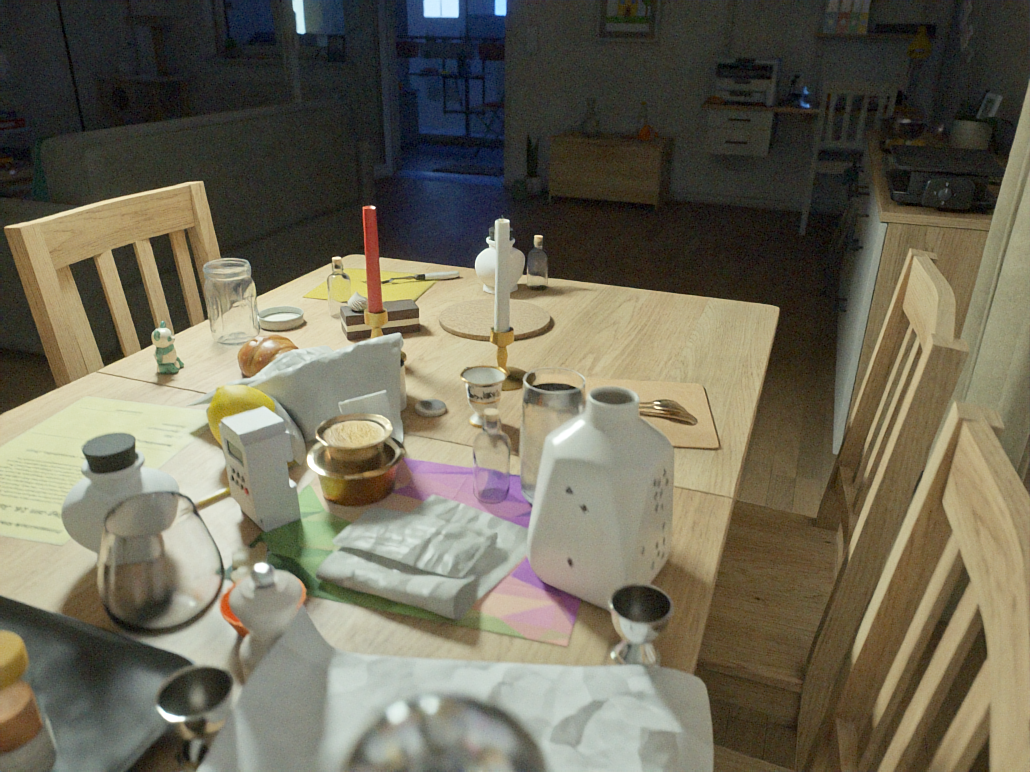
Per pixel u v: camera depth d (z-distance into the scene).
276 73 6.765
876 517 0.893
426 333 1.315
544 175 6.284
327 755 0.558
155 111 6.754
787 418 2.712
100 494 0.716
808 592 1.173
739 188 5.807
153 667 0.622
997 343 1.498
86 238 1.317
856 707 0.795
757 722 1.531
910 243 1.945
